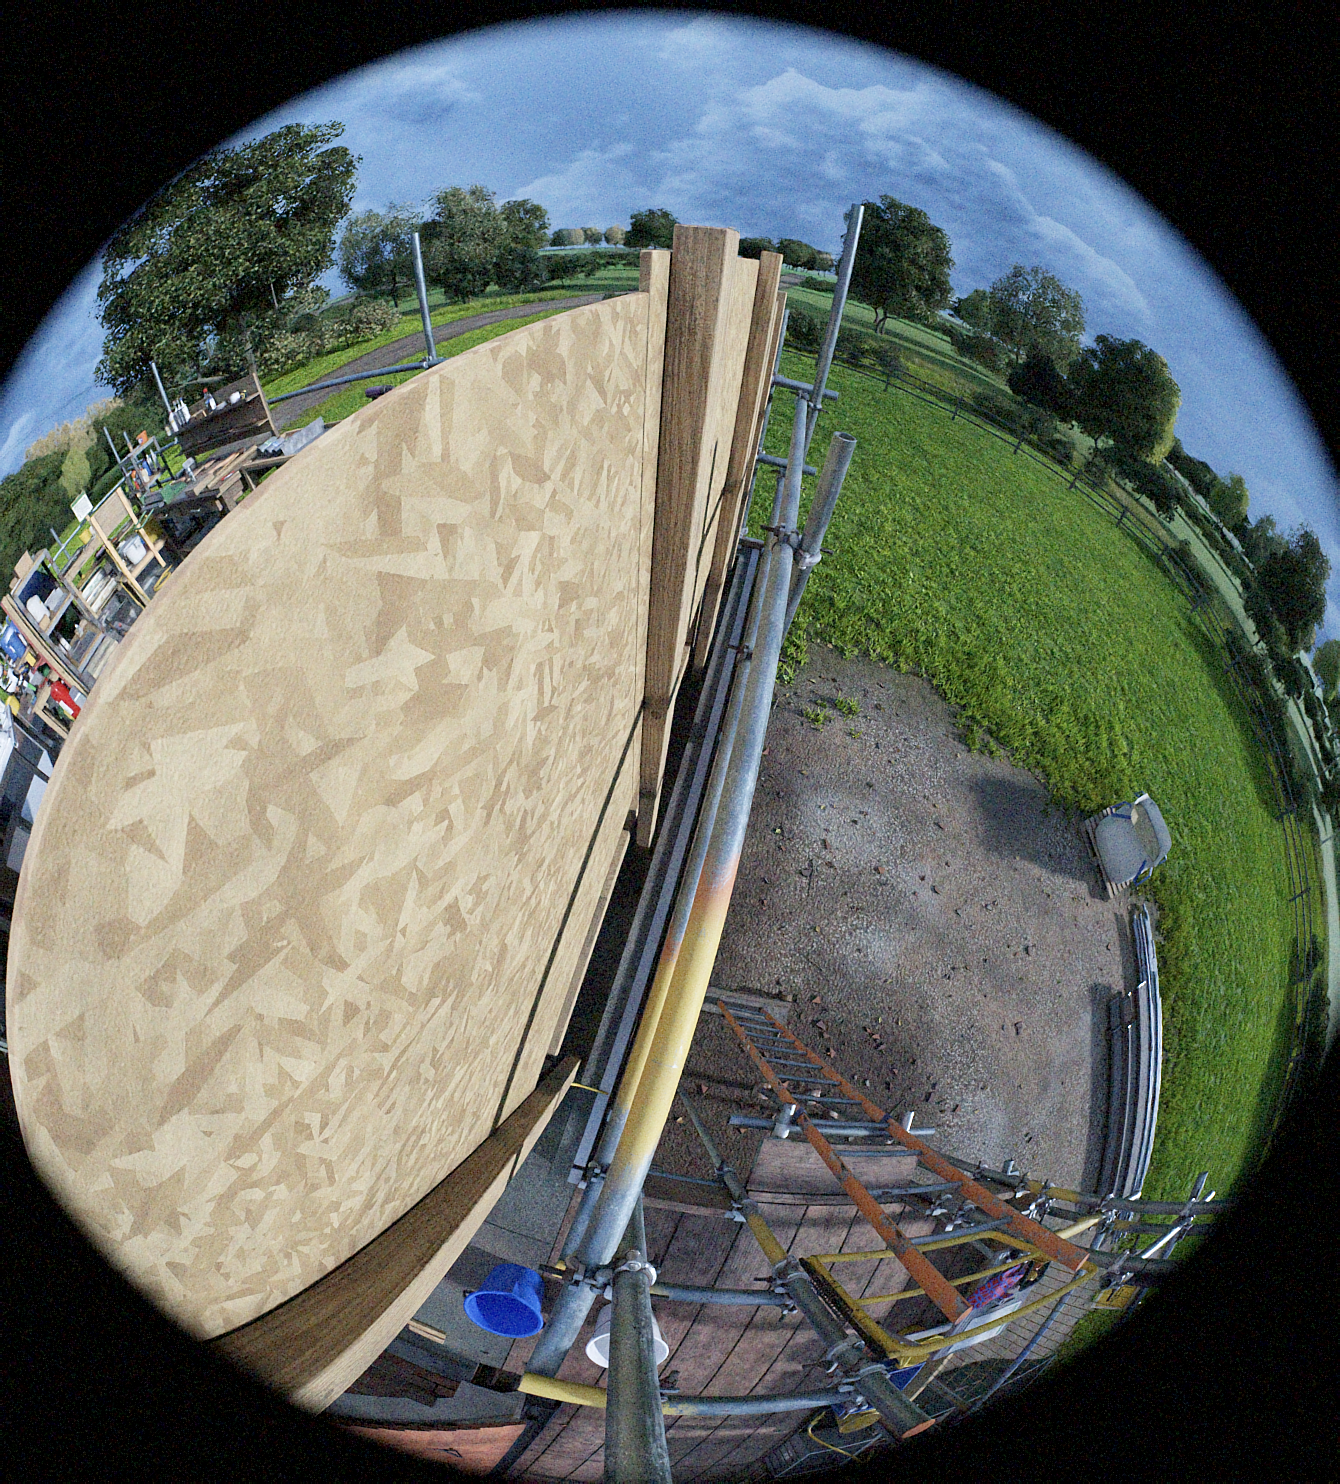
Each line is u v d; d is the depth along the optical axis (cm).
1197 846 423.0
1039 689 558.3
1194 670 689.7
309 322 2578.4
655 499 48.9
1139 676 617.8
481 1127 43.4
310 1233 10.2
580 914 80.1
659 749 99.1
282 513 8.7
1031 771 488.5
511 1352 60.2
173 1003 6.9
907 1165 112.0
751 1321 76.2
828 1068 198.9
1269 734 535.0
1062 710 542.1
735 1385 49.5
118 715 5.4
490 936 35.1
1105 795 471.3
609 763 68.7
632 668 65.7
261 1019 10.8
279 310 999.1
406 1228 20.1
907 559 670.1
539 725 34.8
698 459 42.6
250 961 10.5
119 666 5.2
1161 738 542.6
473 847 28.2
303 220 702.0
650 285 23.8
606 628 45.8
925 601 624.4
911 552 690.9
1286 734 444.8
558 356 18.2
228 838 9.6
